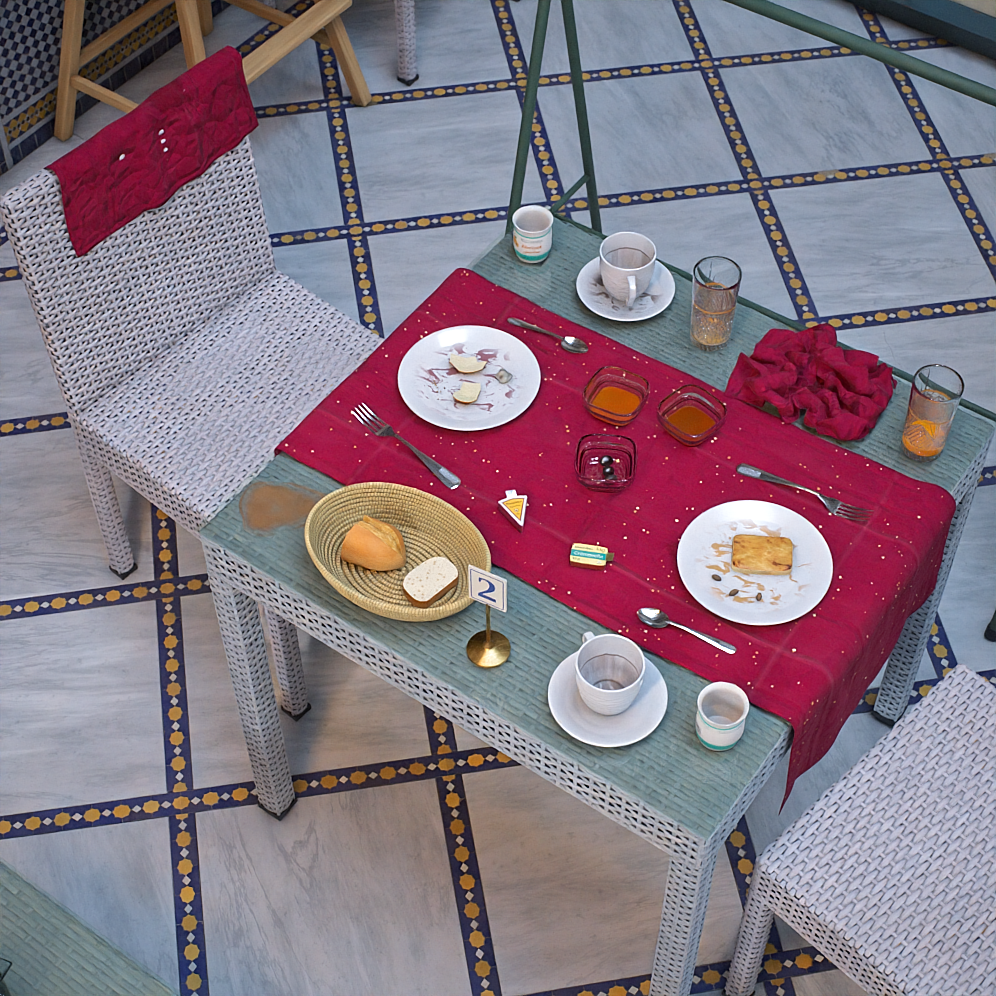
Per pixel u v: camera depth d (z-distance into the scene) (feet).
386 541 7.358
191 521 9.142
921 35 14.065
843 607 7.336
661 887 9.232
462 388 8.094
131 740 9.798
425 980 8.890
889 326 11.917
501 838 9.418
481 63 13.784
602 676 7.047
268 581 7.517
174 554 10.647
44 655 10.164
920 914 7.535
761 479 7.777
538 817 9.501
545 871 9.292
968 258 12.358
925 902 7.570
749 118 13.351
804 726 7.096
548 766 7.111
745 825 9.471
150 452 9.221
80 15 12.340
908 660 9.357
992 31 13.494
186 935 9.040
